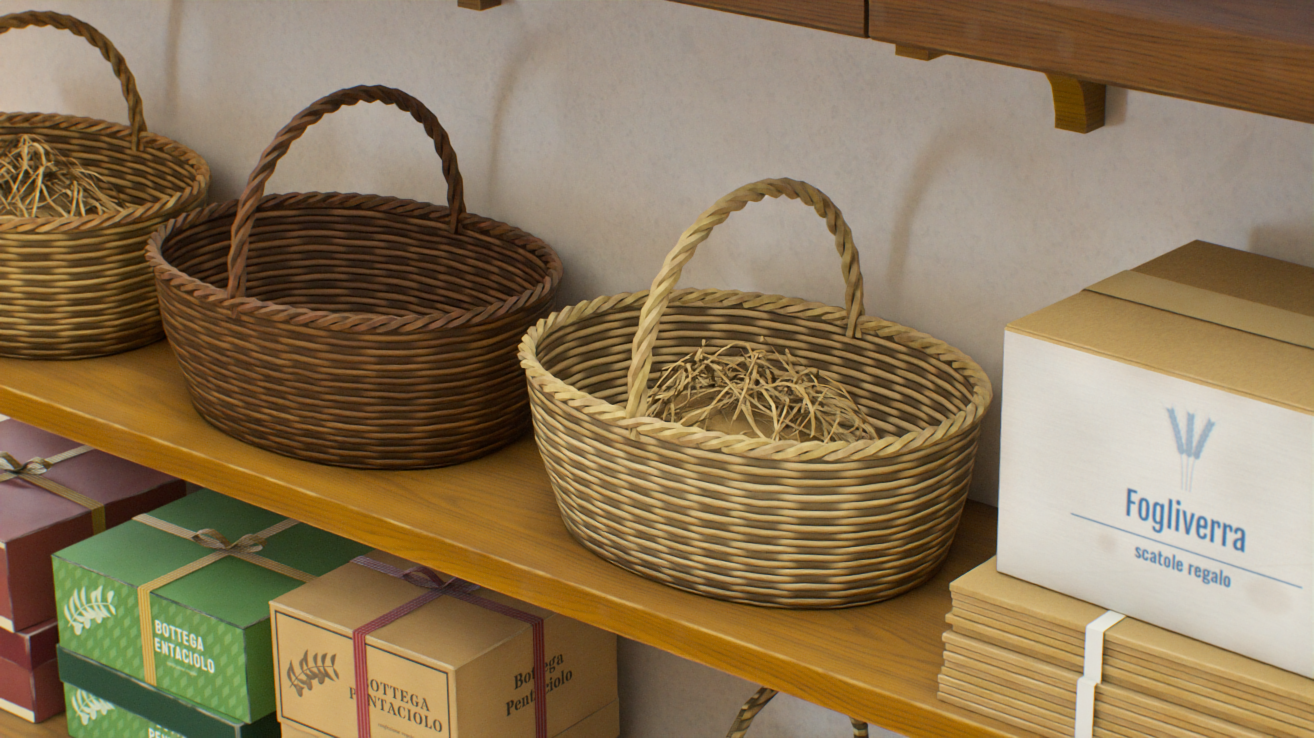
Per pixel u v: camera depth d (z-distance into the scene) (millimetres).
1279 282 1949
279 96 2629
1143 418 1828
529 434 2391
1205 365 1812
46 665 2702
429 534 2215
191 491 2873
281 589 2544
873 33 1857
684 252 2065
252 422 2356
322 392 2297
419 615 2403
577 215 2442
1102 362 1837
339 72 2572
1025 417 1891
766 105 2282
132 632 2575
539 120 2438
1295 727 1795
